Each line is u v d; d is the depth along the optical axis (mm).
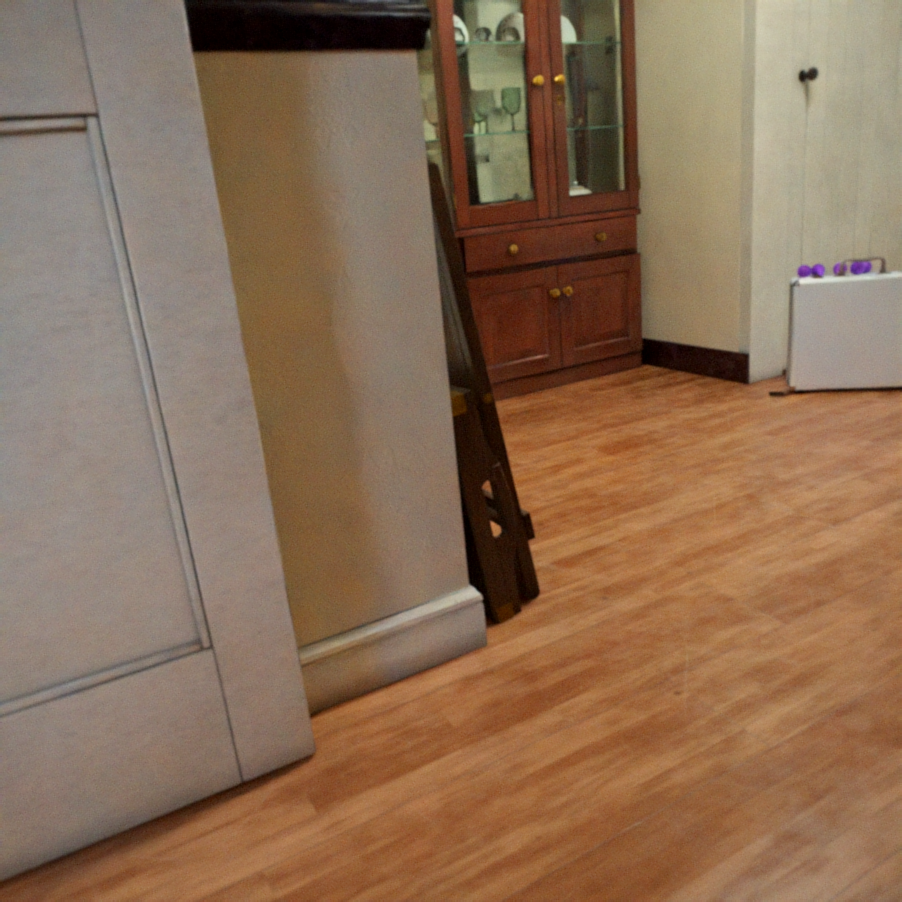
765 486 1893
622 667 1249
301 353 1088
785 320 2833
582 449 2285
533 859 908
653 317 3141
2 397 834
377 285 1119
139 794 997
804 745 1042
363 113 1054
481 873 896
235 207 1002
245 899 892
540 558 1642
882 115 2838
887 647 1231
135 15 802
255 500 981
